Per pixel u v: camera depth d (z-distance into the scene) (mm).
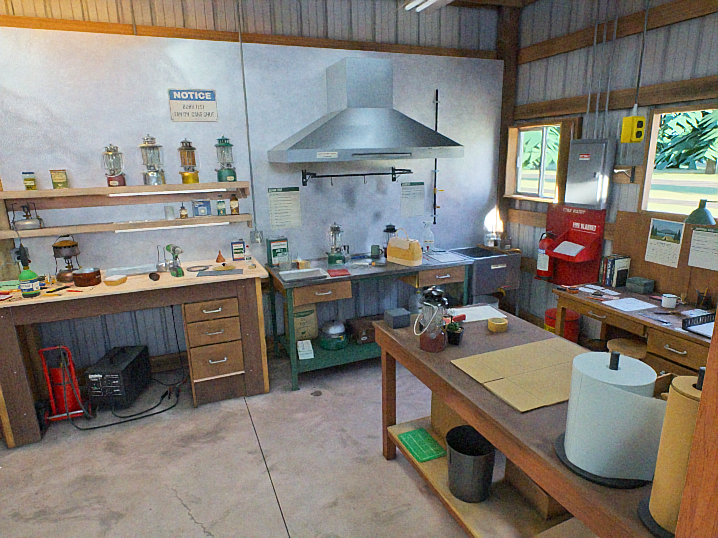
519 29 4523
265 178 3895
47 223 3364
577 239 4099
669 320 2913
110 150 3298
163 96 3466
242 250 3764
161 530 2308
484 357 2139
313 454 2867
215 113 3629
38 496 2563
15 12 3142
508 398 1780
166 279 3253
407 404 3412
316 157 3315
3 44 3042
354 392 3601
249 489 2578
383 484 2593
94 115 3325
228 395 3538
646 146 3429
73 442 3046
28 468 2798
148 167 3423
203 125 3618
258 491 2561
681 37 3149
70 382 3149
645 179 3467
